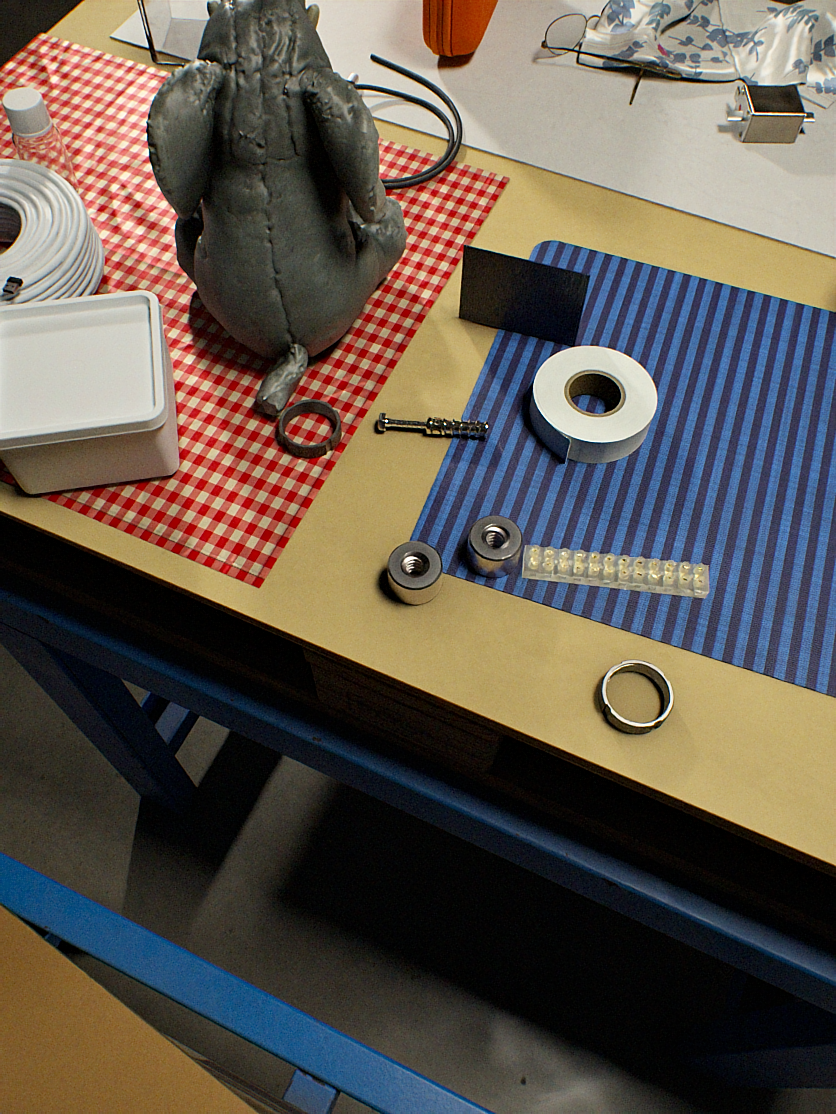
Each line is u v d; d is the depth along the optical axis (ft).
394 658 1.941
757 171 2.738
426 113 2.837
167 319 2.397
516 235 2.589
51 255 2.245
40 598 2.538
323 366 2.331
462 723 2.003
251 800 4.651
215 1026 4.145
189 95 1.839
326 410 2.230
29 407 1.973
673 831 2.192
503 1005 4.215
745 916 2.169
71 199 2.348
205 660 2.458
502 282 2.270
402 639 1.963
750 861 2.161
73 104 2.826
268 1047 2.591
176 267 2.491
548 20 3.098
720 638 1.978
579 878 2.298
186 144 1.862
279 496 2.134
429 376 2.326
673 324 2.428
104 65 2.926
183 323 2.392
